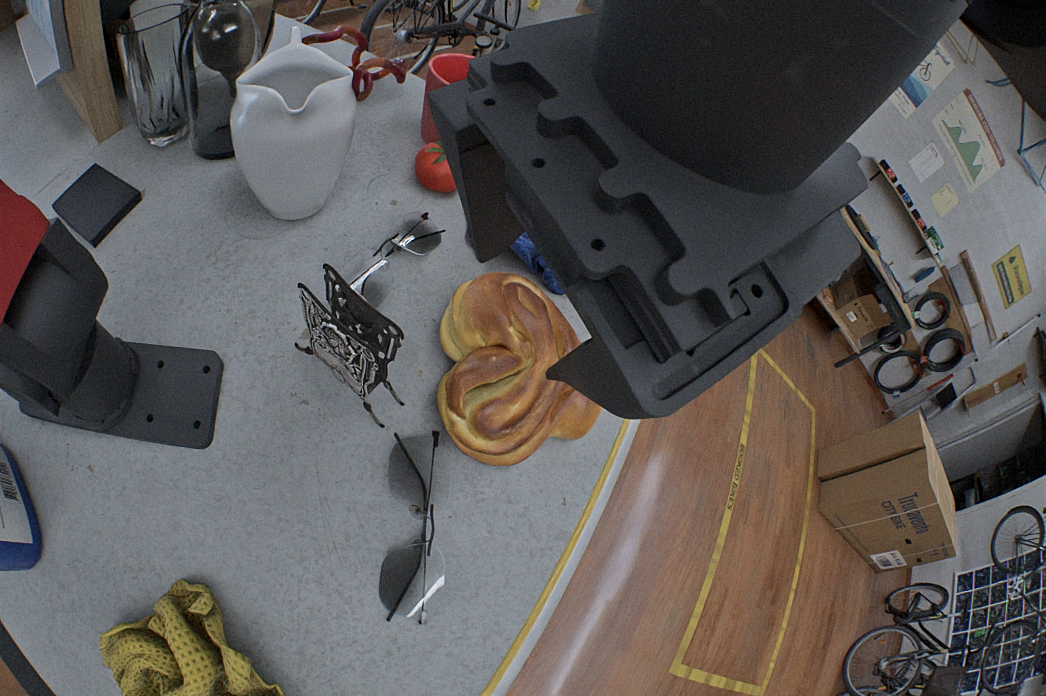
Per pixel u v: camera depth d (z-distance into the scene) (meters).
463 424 0.258
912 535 1.352
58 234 0.085
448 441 0.277
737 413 1.743
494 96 0.071
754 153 0.051
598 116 0.064
